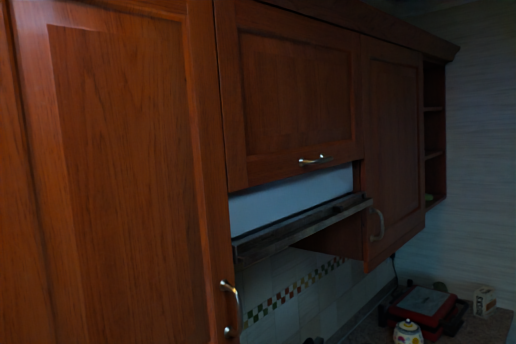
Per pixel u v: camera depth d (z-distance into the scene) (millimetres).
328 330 1659
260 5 764
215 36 677
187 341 647
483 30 1793
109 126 527
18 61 445
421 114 1557
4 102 428
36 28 455
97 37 510
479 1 1787
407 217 1464
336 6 954
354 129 1099
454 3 1849
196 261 661
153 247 588
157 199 591
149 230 581
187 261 640
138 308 570
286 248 1403
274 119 811
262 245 774
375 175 1232
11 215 437
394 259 2240
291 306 1436
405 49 1397
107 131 525
